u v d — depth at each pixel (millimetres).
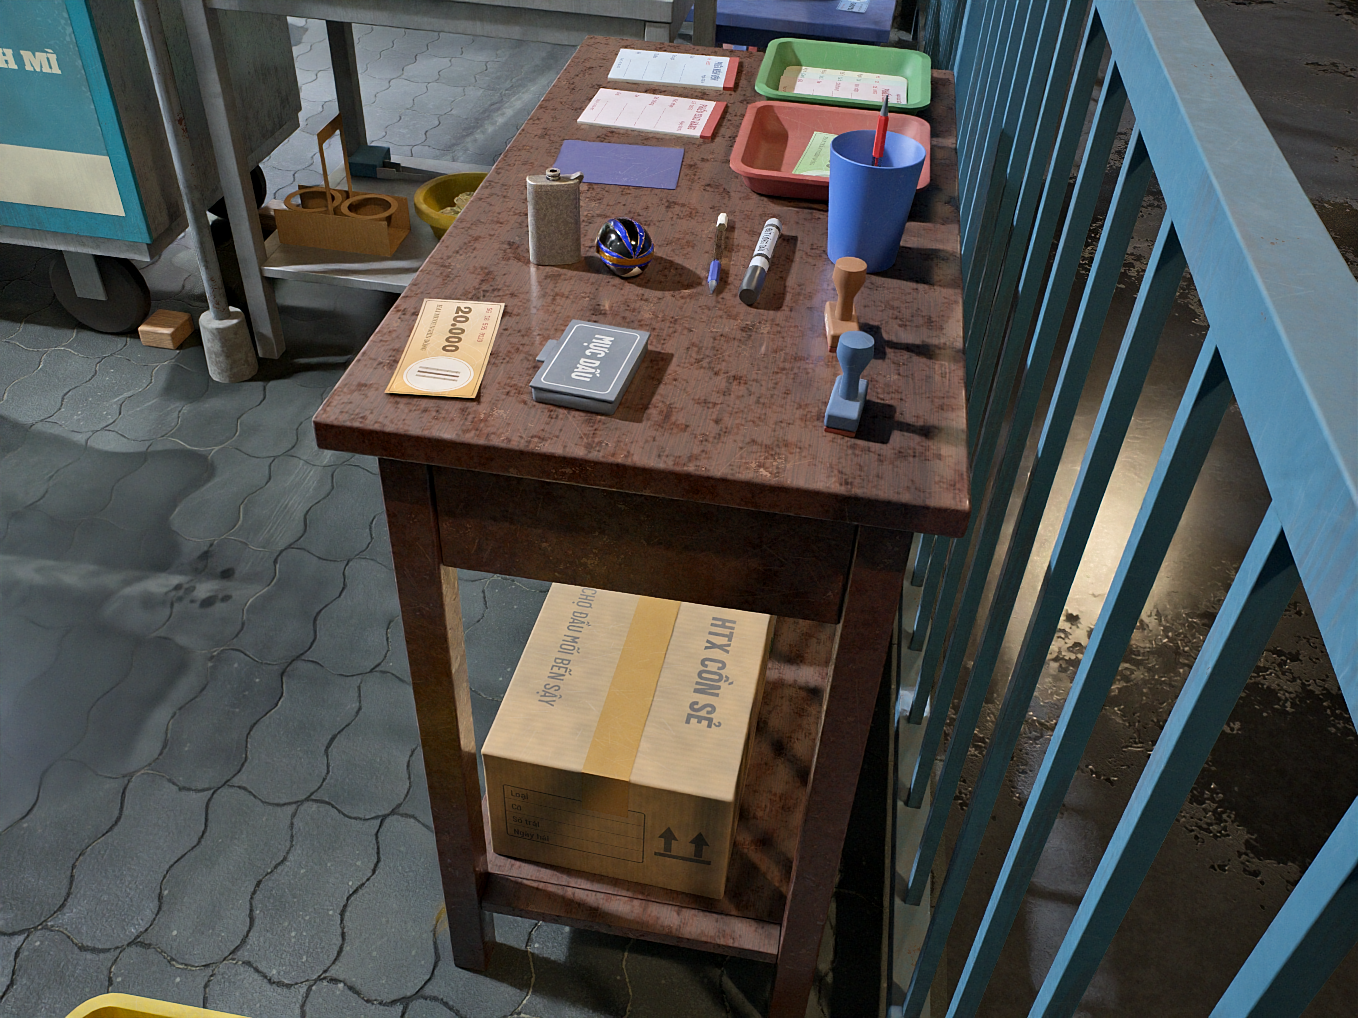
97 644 1690
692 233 1060
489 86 3452
